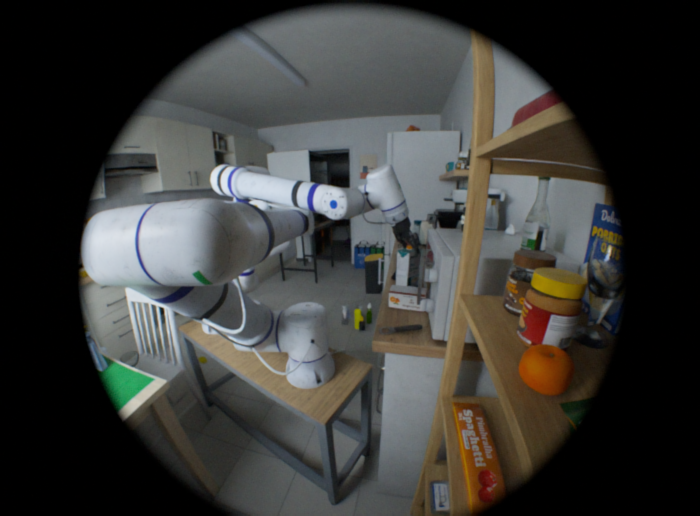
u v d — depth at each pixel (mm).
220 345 1126
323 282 3612
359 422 1395
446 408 583
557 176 406
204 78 1913
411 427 800
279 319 847
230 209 329
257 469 1104
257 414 1441
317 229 3427
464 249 489
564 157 327
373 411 1472
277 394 847
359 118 3656
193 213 294
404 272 971
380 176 789
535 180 816
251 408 1483
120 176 1867
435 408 680
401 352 702
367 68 2026
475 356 656
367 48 1676
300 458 1176
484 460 417
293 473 1096
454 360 579
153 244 287
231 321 594
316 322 821
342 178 6387
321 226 3577
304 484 1044
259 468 1110
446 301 637
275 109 3074
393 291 879
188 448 823
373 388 1654
